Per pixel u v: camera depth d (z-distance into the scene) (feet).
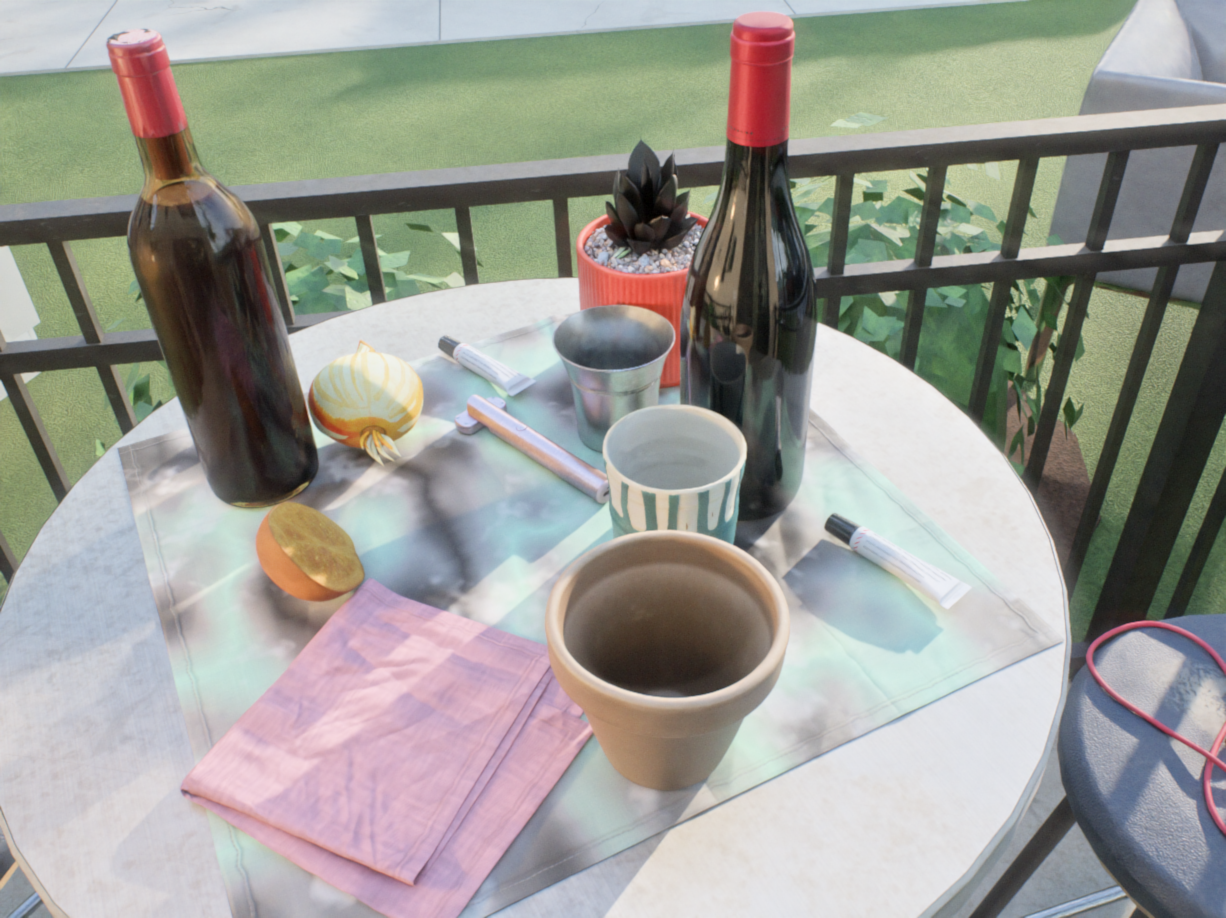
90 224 3.724
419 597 2.182
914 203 6.145
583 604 1.800
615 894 1.682
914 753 1.863
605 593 1.831
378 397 2.425
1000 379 6.567
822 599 2.142
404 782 1.830
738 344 2.035
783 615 1.678
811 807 1.788
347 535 2.246
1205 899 2.657
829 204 6.306
